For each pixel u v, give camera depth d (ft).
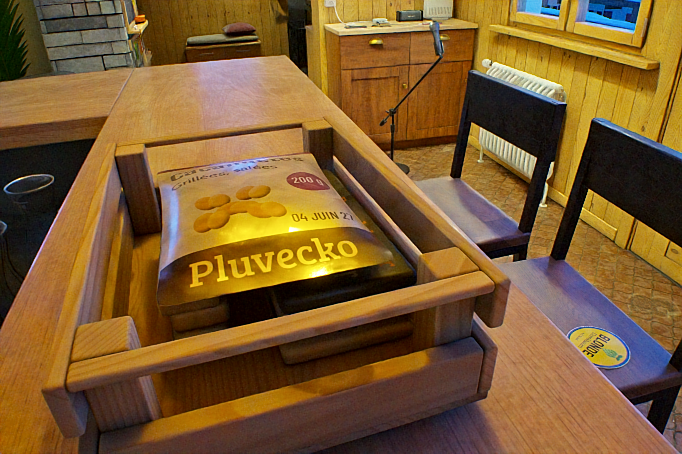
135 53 9.862
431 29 7.945
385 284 0.861
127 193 1.232
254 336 0.602
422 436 0.788
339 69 10.917
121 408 0.625
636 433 0.774
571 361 0.922
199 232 0.843
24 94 3.020
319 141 1.338
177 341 0.597
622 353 2.516
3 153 2.918
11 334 1.023
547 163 3.403
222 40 19.344
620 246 8.032
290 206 0.906
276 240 0.830
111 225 0.997
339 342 0.878
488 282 0.689
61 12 8.491
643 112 7.215
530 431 0.789
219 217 0.873
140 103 2.696
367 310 0.642
